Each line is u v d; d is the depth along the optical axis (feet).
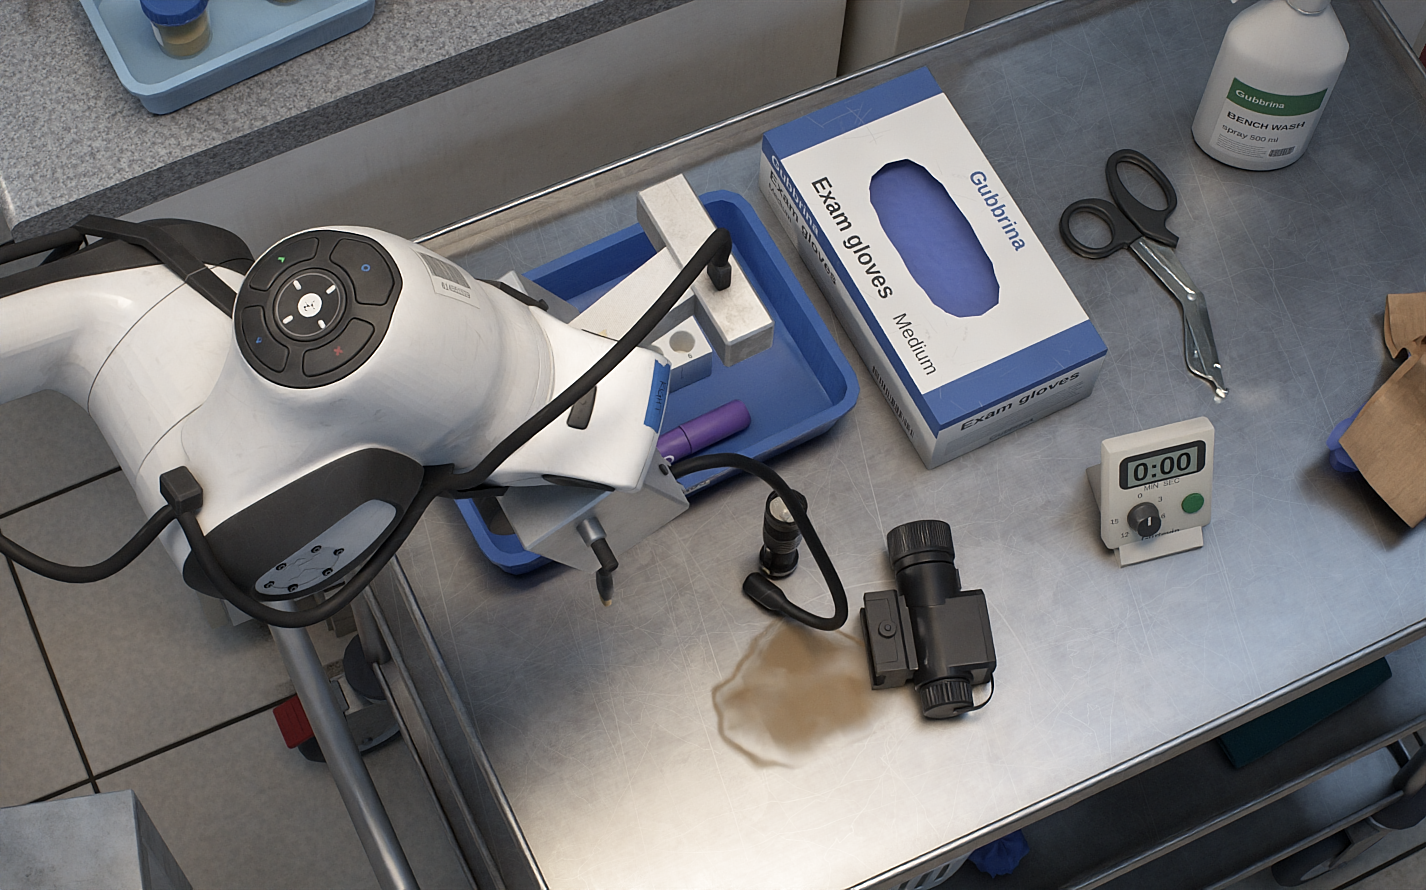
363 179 5.839
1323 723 6.256
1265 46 5.253
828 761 5.048
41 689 8.003
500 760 5.026
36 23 5.566
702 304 3.782
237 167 5.558
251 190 5.665
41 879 5.072
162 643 8.084
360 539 3.575
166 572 8.186
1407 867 7.899
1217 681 5.143
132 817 5.136
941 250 5.342
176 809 7.856
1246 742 6.184
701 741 5.057
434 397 3.444
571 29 5.676
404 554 5.203
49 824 5.122
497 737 5.046
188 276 3.577
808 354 5.368
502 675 5.101
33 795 7.855
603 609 5.167
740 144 5.636
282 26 5.567
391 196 5.960
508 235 5.521
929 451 5.253
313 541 3.496
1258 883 7.867
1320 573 5.250
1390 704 6.282
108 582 8.165
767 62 6.189
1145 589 5.223
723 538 5.241
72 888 5.067
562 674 5.106
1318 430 5.389
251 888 7.759
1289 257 5.565
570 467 3.702
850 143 5.386
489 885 7.073
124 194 5.446
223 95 5.497
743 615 5.171
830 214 5.312
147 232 3.596
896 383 5.267
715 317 3.769
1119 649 5.166
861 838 4.983
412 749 7.171
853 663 5.136
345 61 5.542
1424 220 5.619
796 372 5.395
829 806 5.009
